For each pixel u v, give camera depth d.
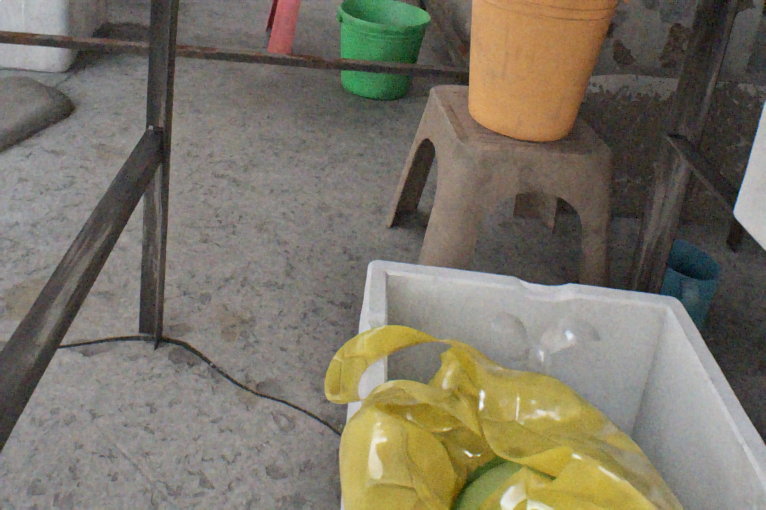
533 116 0.963
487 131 0.996
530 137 0.976
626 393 0.780
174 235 1.101
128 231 1.097
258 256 1.077
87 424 0.766
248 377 0.853
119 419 0.776
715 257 1.224
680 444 0.687
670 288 0.985
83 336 0.884
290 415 0.808
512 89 0.957
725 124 1.282
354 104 1.661
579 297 0.749
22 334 0.505
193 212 1.166
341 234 1.157
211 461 0.741
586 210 0.970
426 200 1.290
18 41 1.425
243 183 1.270
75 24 1.669
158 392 0.817
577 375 0.776
